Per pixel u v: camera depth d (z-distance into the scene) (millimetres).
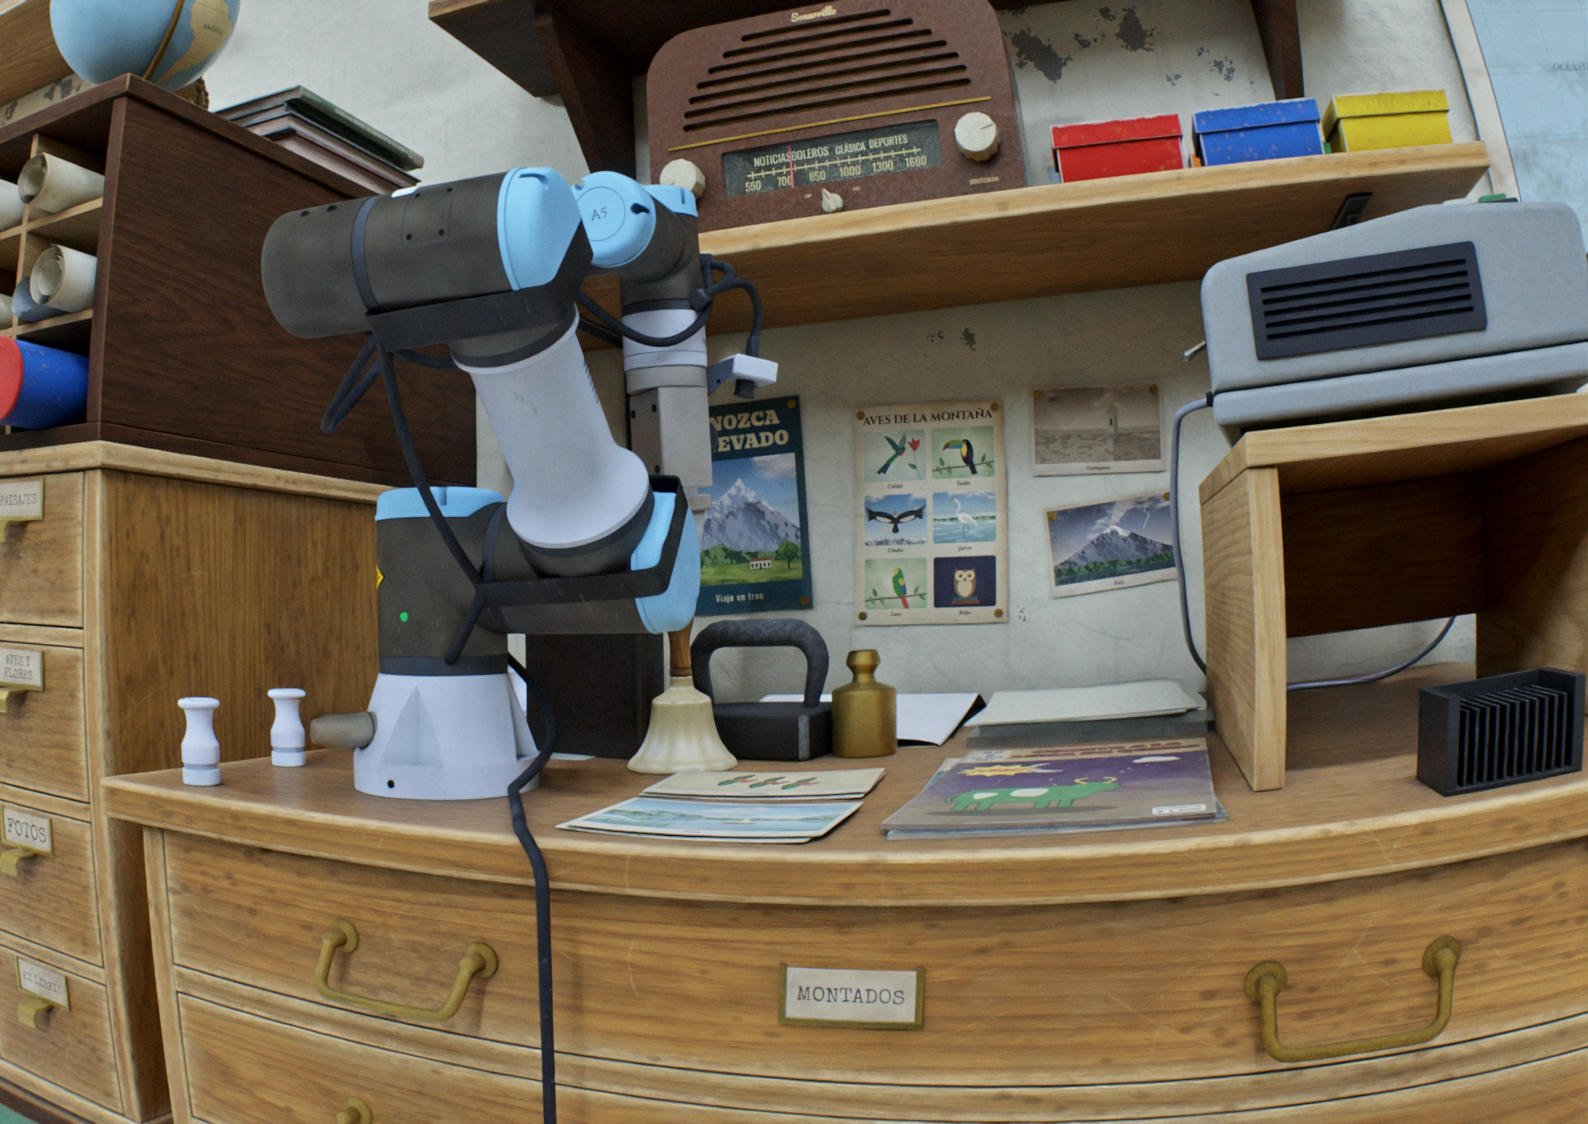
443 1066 618
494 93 1516
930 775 731
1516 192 902
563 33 1249
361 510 1198
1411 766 495
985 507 1163
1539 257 489
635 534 706
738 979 553
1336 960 417
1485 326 507
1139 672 1065
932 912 516
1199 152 898
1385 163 759
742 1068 542
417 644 755
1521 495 630
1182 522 1069
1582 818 352
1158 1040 451
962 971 503
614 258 780
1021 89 1206
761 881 537
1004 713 880
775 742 859
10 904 878
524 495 702
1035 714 850
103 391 906
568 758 920
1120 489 1104
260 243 1106
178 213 1004
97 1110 801
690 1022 559
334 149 1289
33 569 905
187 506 968
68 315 945
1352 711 729
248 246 1090
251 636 1023
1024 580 1135
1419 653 839
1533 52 899
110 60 1103
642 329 868
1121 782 588
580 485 686
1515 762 397
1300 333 581
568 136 1455
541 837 597
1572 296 474
